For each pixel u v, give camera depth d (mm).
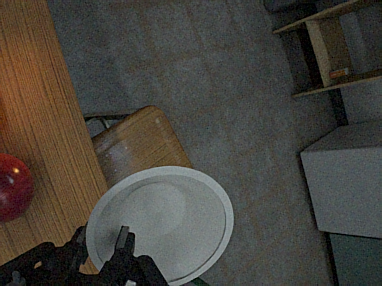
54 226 413
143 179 256
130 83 1495
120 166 750
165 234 323
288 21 2223
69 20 1340
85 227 272
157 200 317
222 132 1793
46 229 406
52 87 423
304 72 2280
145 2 1565
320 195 2082
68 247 239
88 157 447
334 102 2446
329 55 1996
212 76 1779
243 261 1826
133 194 298
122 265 224
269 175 1989
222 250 301
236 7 1929
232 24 1898
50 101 421
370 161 1722
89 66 1385
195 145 1684
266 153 1986
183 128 1648
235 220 1808
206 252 305
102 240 269
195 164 1676
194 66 1713
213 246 302
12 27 393
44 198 408
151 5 1584
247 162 1888
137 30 1531
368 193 1792
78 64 1357
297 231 2121
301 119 2216
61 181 423
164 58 1609
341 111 2424
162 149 817
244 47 1941
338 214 2012
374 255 1918
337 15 2035
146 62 1550
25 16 404
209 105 1754
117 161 746
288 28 2025
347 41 2192
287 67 2168
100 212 250
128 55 1497
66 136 431
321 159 1988
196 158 1682
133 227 312
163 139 820
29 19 407
